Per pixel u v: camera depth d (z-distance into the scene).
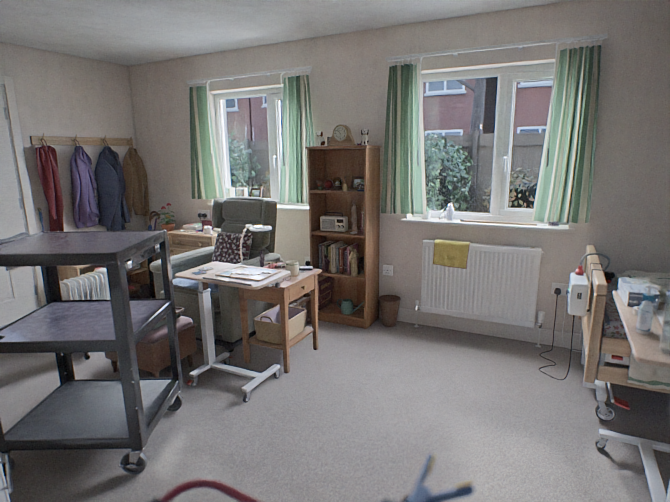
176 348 2.410
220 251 3.639
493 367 2.973
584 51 2.795
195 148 4.317
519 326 3.373
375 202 3.587
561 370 2.916
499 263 3.267
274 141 4.191
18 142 3.756
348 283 3.951
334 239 3.922
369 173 3.422
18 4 2.722
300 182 3.850
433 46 3.248
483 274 3.340
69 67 4.102
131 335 1.863
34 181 3.917
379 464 2.057
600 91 2.843
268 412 2.487
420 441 2.218
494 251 3.264
